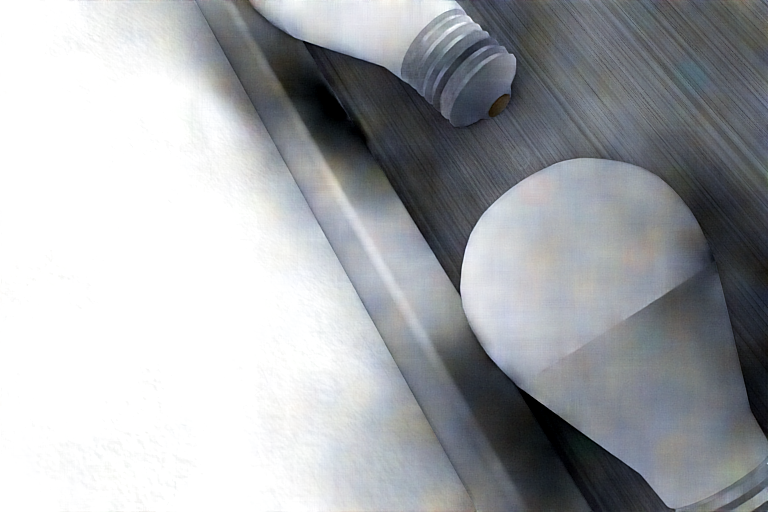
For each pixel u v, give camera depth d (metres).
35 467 0.158
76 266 0.196
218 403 0.195
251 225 0.246
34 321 0.179
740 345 0.203
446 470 0.227
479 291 0.188
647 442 0.179
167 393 0.188
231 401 0.198
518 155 0.247
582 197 0.178
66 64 0.243
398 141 0.280
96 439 0.170
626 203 0.177
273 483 0.189
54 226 0.200
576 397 0.181
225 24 0.296
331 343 0.233
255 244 0.242
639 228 0.174
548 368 0.180
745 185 0.202
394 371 0.242
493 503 0.217
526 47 0.245
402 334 0.239
